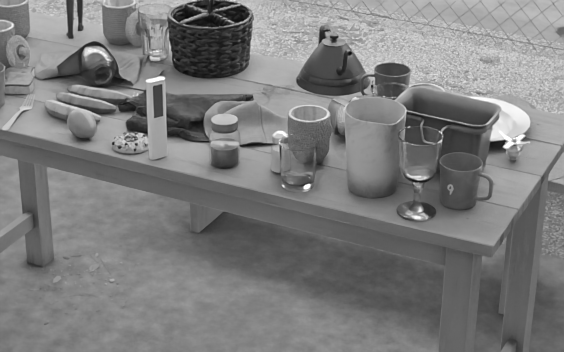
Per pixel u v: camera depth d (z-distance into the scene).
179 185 2.891
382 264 3.907
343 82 3.144
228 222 4.126
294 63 3.320
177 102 2.995
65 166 3.020
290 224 2.798
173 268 3.878
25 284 3.789
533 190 2.738
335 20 5.722
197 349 3.511
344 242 4.021
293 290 3.777
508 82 5.141
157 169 2.812
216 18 3.230
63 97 3.067
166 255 3.944
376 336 3.571
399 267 3.892
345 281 3.822
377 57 5.354
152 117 2.790
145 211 4.185
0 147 3.088
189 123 2.956
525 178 2.770
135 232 4.065
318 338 3.562
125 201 4.242
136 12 3.402
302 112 2.837
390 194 2.699
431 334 3.580
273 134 2.757
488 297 3.747
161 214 4.168
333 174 2.780
